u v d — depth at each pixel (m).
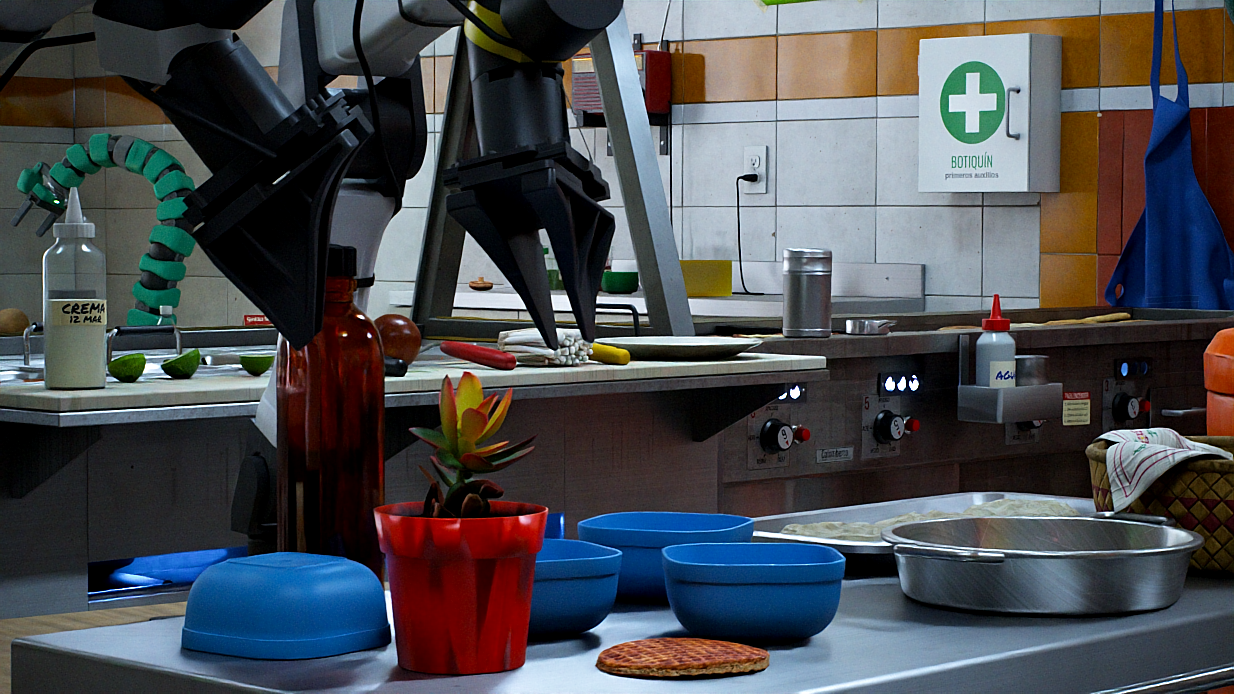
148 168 7.069
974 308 6.063
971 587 1.563
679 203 6.682
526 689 1.309
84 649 1.427
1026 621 1.540
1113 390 4.315
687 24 6.639
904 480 3.967
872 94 6.242
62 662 1.431
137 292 7.006
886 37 6.206
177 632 1.487
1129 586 1.555
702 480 3.519
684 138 6.662
